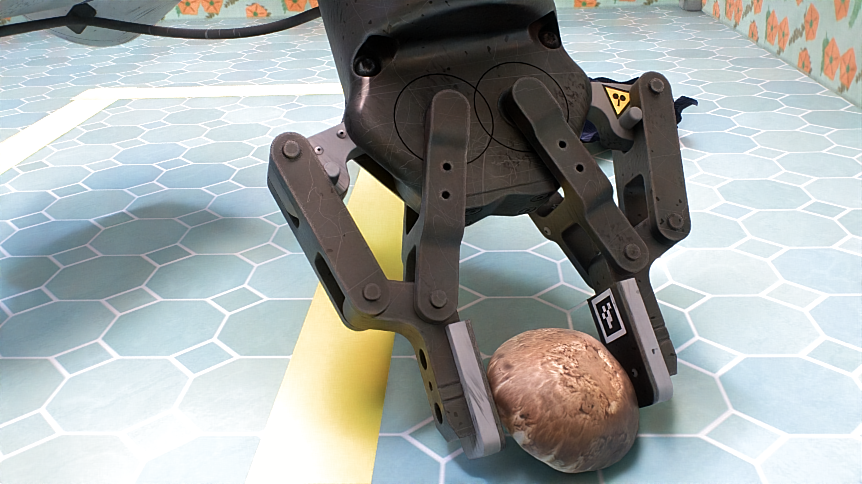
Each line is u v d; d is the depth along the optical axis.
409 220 0.266
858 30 0.580
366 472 0.244
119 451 0.258
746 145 0.514
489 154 0.253
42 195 0.478
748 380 0.281
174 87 0.720
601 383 0.233
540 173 0.255
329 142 0.250
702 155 0.499
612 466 0.243
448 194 0.241
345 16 0.254
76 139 0.583
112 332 0.327
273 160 0.236
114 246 0.406
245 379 0.293
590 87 0.272
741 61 0.731
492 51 0.265
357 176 0.488
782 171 0.468
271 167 0.242
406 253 0.258
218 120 0.615
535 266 0.368
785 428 0.256
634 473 0.240
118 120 0.626
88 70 0.803
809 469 0.238
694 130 0.547
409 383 0.287
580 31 0.896
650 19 0.950
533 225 0.410
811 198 0.429
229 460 0.252
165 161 0.528
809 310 0.323
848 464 0.240
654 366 0.244
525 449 0.228
